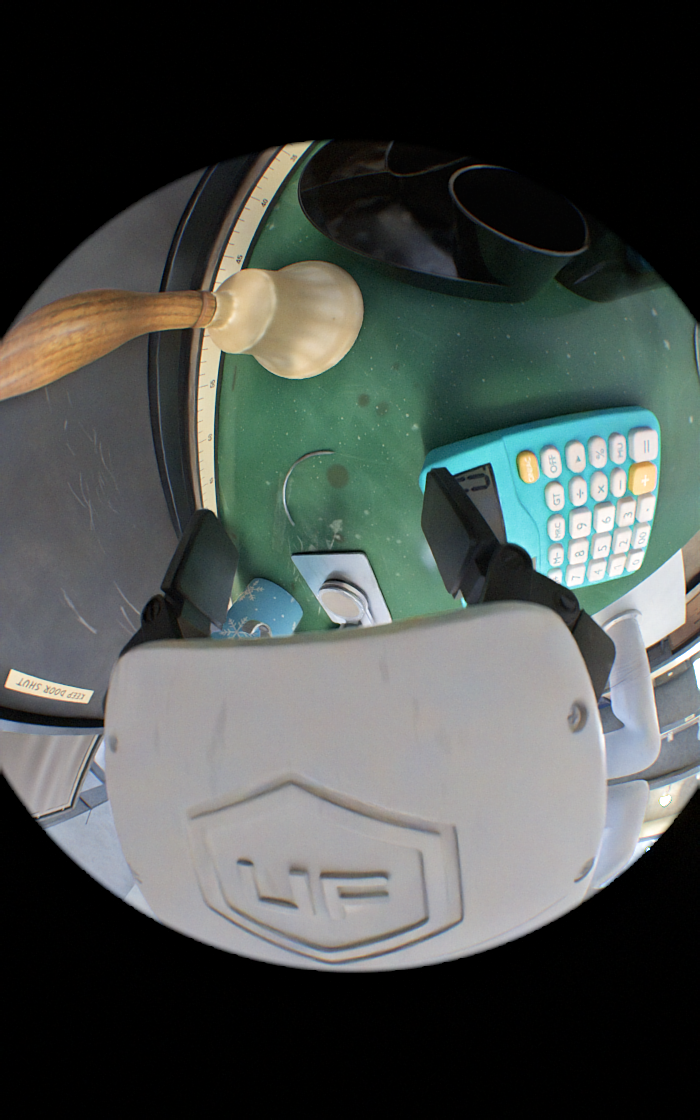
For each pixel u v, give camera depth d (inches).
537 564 4.84
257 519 9.11
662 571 6.23
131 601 6.58
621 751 4.06
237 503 8.91
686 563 14.11
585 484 3.11
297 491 7.34
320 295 2.55
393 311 3.01
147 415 3.96
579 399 2.59
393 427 4.93
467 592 2.67
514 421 3.70
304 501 7.52
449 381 3.74
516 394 3.30
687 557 13.54
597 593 5.09
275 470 7.06
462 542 2.49
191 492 7.81
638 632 8.06
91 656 4.54
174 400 4.15
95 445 2.84
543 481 3.66
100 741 12.10
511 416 3.66
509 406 3.54
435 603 8.50
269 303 2.05
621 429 2.08
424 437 4.82
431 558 7.15
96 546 4.13
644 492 2.29
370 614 10.37
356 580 9.05
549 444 3.16
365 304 3.03
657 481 2.01
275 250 2.06
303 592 11.66
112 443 3.34
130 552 5.78
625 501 2.75
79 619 3.85
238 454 7.11
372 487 6.27
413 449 5.12
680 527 2.08
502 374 3.16
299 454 6.34
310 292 2.39
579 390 2.47
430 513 3.43
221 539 3.47
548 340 2.15
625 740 4.35
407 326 3.18
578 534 3.77
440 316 2.80
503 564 2.08
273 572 11.50
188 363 3.95
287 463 6.71
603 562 3.79
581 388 2.41
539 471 3.58
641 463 2.11
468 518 2.39
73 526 3.05
